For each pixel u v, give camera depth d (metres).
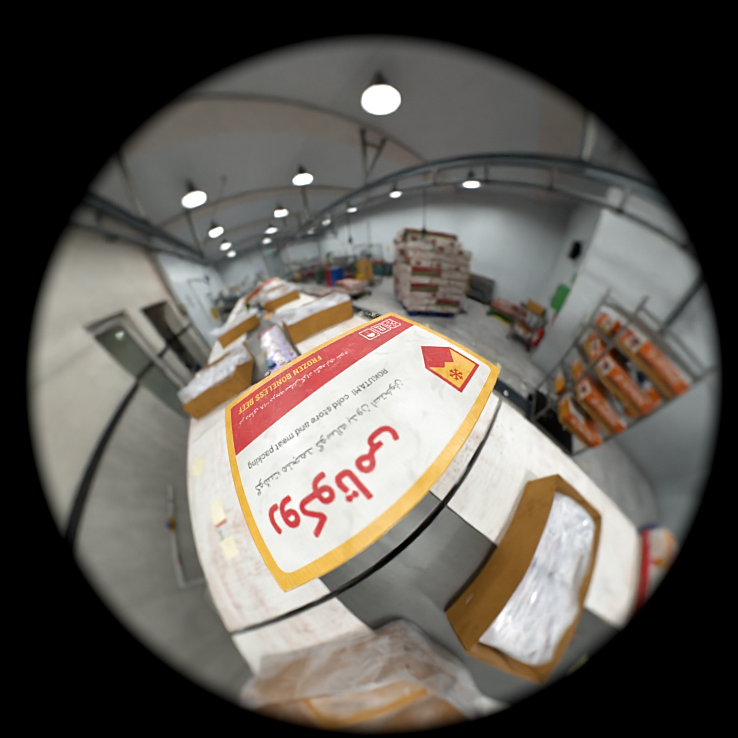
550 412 1.076
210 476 0.375
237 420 0.230
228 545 0.200
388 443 0.204
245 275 6.750
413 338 0.371
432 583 0.181
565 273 0.934
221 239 2.508
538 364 1.846
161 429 0.642
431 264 2.019
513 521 0.246
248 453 0.188
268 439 0.208
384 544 0.295
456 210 2.534
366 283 3.890
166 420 0.770
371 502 0.151
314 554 0.101
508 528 0.240
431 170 0.604
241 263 5.971
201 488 0.322
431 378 0.279
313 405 0.252
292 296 1.828
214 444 0.490
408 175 0.782
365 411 0.241
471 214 2.333
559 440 0.831
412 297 2.616
